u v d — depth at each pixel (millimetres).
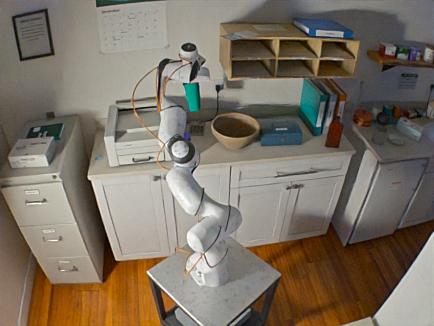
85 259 2033
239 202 2144
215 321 1359
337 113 2052
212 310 1403
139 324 2021
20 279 2021
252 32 1732
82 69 1916
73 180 1863
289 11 1892
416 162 2064
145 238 2219
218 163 1903
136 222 2114
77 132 2045
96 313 2062
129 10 1749
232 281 1525
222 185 2024
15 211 1704
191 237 1272
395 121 2316
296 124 2064
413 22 2007
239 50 1817
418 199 2331
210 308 1411
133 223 2116
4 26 1633
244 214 2221
